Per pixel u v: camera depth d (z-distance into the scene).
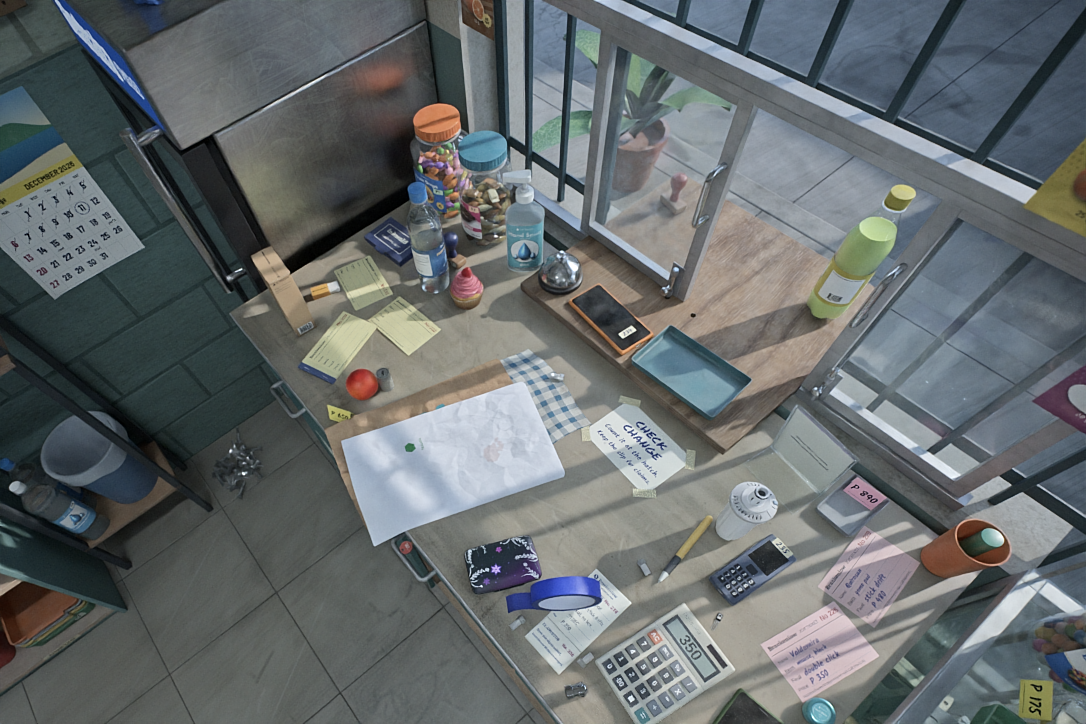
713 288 1.004
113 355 1.620
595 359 0.998
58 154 1.217
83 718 1.715
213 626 1.802
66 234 1.331
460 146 1.002
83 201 1.306
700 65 0.704
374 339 1.067
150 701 1.718
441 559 0.862
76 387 1.615
